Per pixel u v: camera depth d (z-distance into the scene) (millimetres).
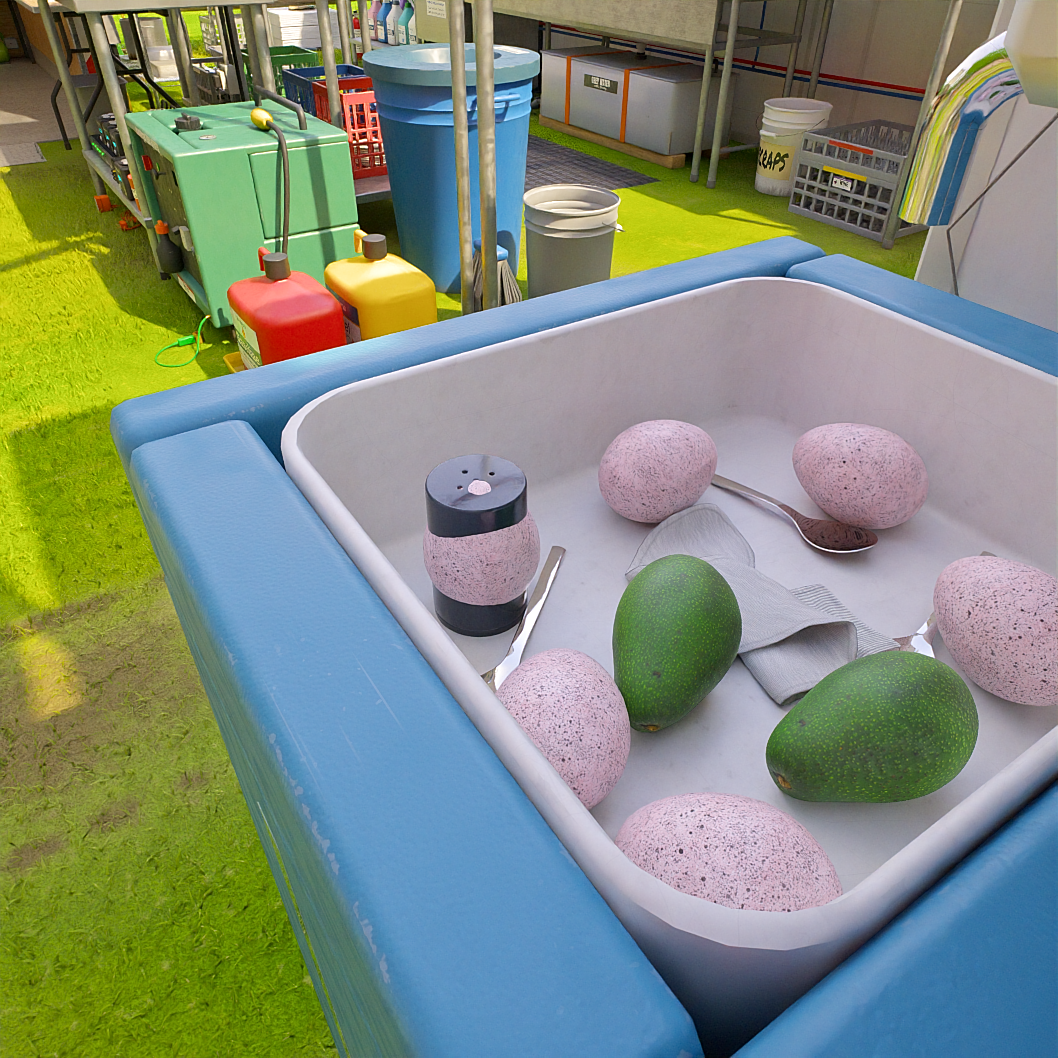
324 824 212
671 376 526
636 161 4277
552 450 500
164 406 382
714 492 511
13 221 3426
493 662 396
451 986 179
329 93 2785
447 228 2671
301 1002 1009
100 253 3054
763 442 558
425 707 240
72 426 2103
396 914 191
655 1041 171
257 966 1043
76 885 1127
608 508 496
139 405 382
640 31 3891
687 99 4013
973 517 474
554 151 4413
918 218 255
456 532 369
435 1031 173
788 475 526
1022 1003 177
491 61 1842
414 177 2591
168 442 356
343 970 284
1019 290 573
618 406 513
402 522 463
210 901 1110
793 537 475
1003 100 229
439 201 2614
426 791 218
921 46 3548
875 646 388
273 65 3713
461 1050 169
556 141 4630
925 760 302
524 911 192
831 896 253
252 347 2091
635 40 4433
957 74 231
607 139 4495
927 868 204
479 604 394
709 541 467
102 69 2495
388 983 183
